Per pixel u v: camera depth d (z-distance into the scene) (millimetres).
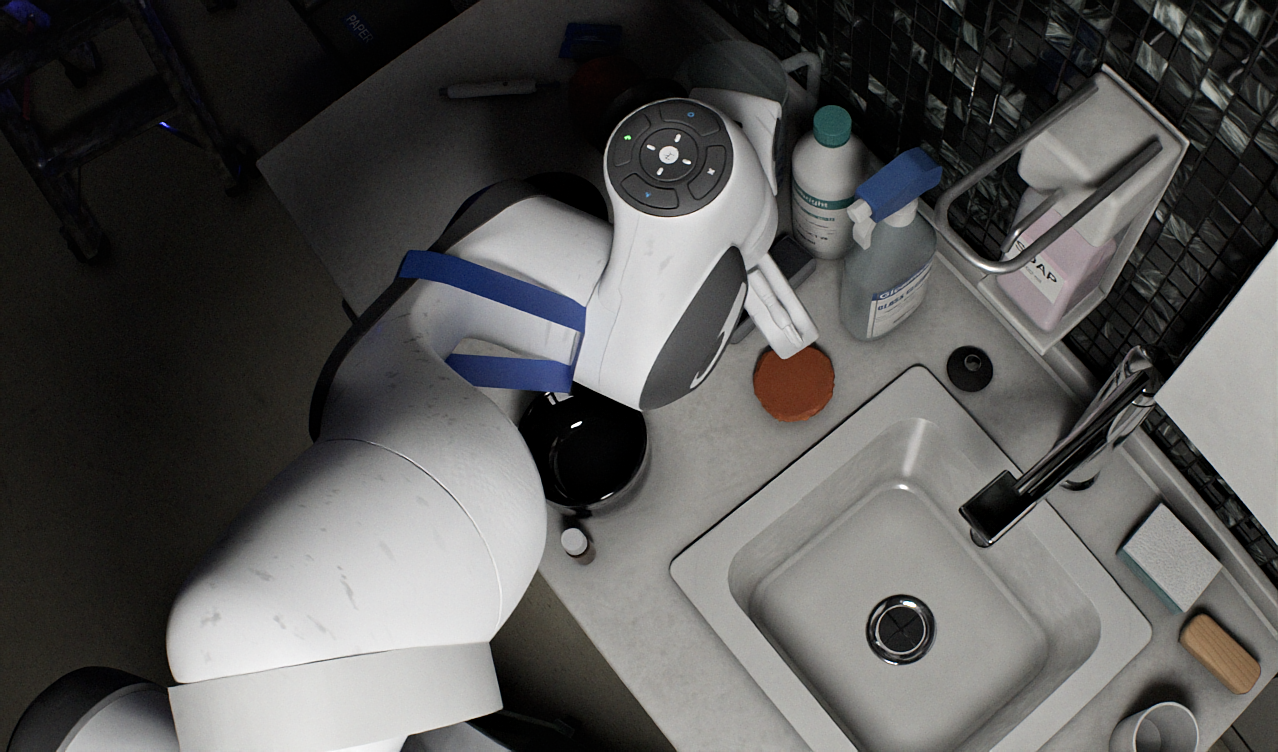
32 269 2328
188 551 2012
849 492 1098
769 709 946
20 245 2363
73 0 2673
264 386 2116
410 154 1206
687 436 1046
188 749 348
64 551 2049
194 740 344
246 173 2317
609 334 601
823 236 1043
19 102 2555
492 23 1262
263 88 2404
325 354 2122
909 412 1013
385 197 1190
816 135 927
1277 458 564
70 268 2307
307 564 353
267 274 2210
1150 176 636
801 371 1029
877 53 943
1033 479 689
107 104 2481
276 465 2051
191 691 343
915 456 1088
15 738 356
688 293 597
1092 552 953
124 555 2027
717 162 561
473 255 600
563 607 1884
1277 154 569
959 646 1084
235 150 2206
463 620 392
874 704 1075
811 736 921
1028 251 604
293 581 347
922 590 1110
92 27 1866
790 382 1027
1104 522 961
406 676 361
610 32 1219
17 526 2086
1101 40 656
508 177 1176
